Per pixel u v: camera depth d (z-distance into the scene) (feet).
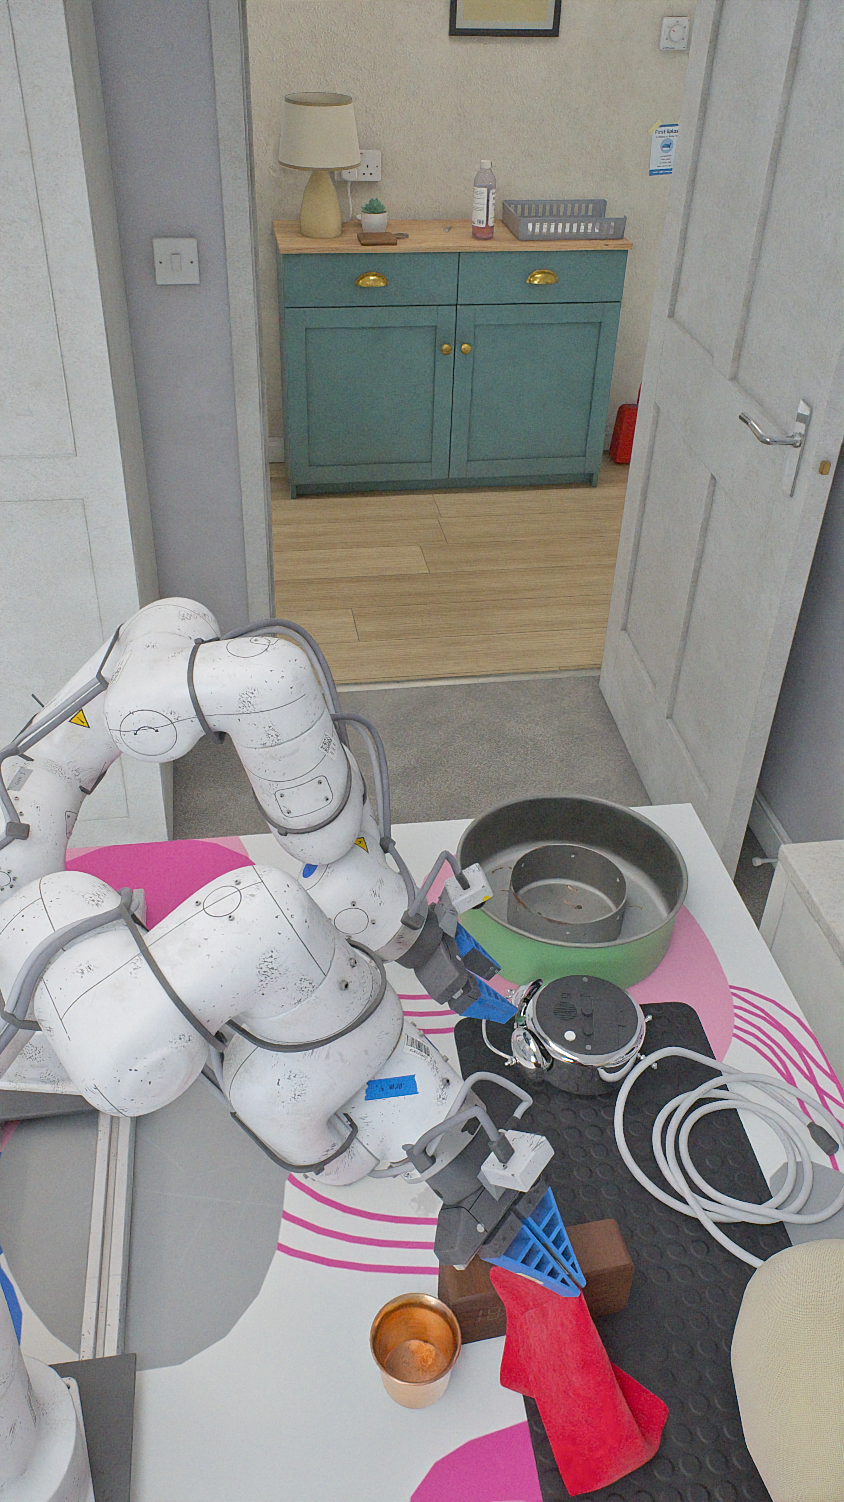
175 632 3.146
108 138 7.488
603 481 14.175
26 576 6.975
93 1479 2.806
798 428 6.362
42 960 2.219
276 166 12.525
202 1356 3.157
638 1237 3.450
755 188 6.813
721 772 7.732
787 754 8.424
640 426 9.028
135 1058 2.113
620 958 4.091
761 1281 2.909
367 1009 2.455
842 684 7.599
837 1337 2.671
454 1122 2.603
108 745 3.550
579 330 12.891
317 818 3.146
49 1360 3.140
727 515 7.544
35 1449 2.596
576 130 12.789
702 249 7.762
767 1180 3.631
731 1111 3.812
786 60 6.368
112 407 6.488
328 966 2.314
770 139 6.596
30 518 6.776
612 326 12.897
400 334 12.608
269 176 12.569
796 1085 3.920
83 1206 3.495
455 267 12.279
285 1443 2.992
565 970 4.095
